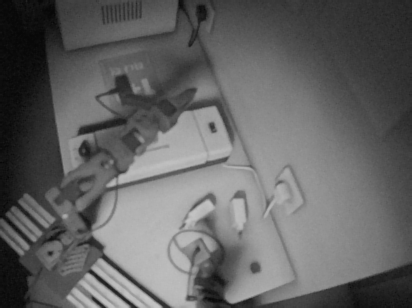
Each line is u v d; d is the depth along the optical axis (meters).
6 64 1.910
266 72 0.775
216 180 0.942
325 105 0.600
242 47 0.859
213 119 0.920
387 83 0.449
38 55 1.964
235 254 0.860
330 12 0.522
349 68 0.516
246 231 0.890
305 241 0.774
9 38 1.997
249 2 0.767
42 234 0.783
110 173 0.616
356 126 0.535
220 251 0.859
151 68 1.077
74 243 0.730
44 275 0.743
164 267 0.825
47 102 1.833
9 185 1.605
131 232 0.852
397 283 1.273
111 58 1.076
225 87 1.030
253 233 0.890
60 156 1.708
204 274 0.737
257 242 0.880
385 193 0.501
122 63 1.072
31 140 1.724
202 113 0.924
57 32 1.101
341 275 0.658
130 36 1.099
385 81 0.452
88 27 1.007
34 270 0.744
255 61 0.812
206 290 0.694
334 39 0.531
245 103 0.922
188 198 0.910
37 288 1.157
